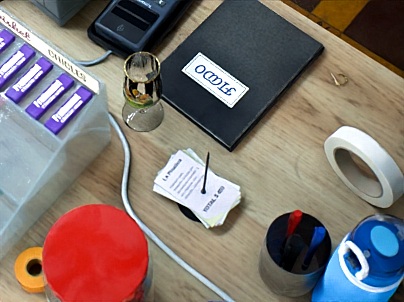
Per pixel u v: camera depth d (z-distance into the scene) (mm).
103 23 1328
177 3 1352
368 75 1312
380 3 2494
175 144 1262
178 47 1327
